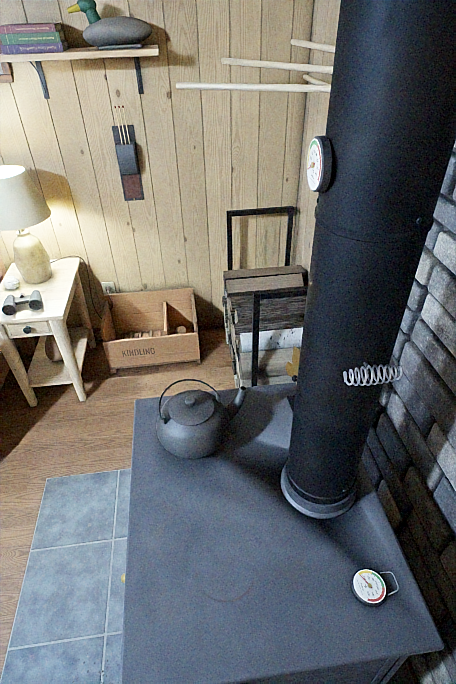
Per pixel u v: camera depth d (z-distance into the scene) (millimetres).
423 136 453
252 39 1809
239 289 2124
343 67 456
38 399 2294
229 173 2148
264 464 1048
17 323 1926
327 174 510
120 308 2527
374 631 768
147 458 1070
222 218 2293
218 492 992
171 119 1962
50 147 1973
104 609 1489
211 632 774
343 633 767
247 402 1210
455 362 989
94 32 1595
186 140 2027
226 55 1834
